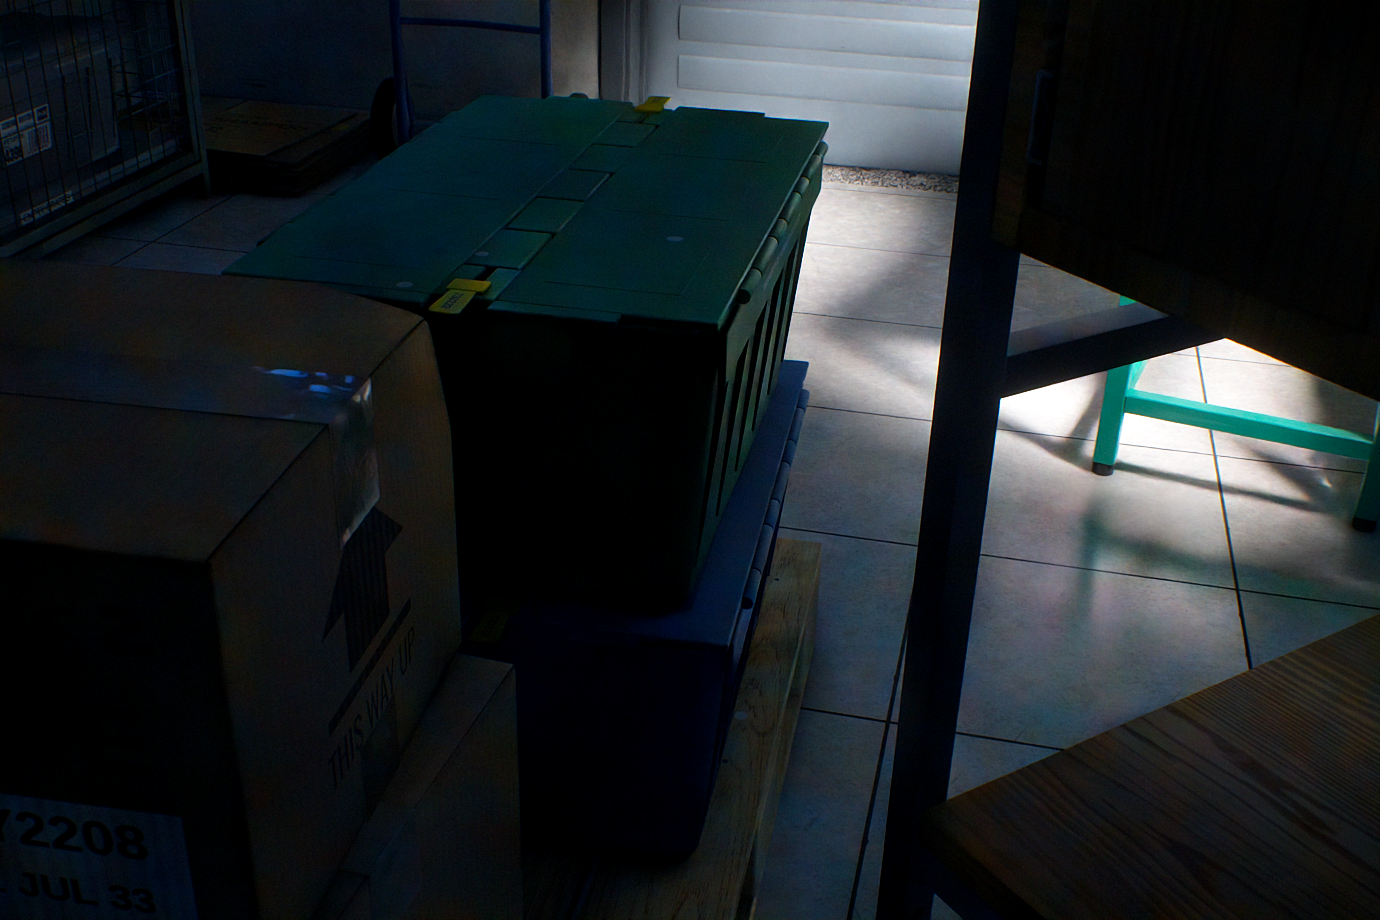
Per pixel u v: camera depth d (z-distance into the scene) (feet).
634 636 3.620
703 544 3.825
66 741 1.862
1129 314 2.506
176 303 2.404
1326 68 1.665
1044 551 6.664
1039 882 2.531
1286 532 6.880
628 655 3.762
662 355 3.338
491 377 3.465
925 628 2.547
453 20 10.998
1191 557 6.653
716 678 3.789
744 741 4.622
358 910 2.227
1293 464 7.505
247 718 1.850
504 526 3.689
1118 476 7.335
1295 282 1.762
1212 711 2.977
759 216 3.849
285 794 2.000
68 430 1.987
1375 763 2.843
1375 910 2.493
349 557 2.153
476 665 2.736
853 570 6.473
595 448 3.509
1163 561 6.615
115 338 2.271
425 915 2.498
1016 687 5.736
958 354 2.313
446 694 2.657
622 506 3.581
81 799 1.905
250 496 1.836
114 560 1.725
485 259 3.502
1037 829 2.650
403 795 2.413
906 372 8.399
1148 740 2.888
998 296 2.264
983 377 2.320
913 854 2.736
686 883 4.063
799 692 5.506
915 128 11.733
